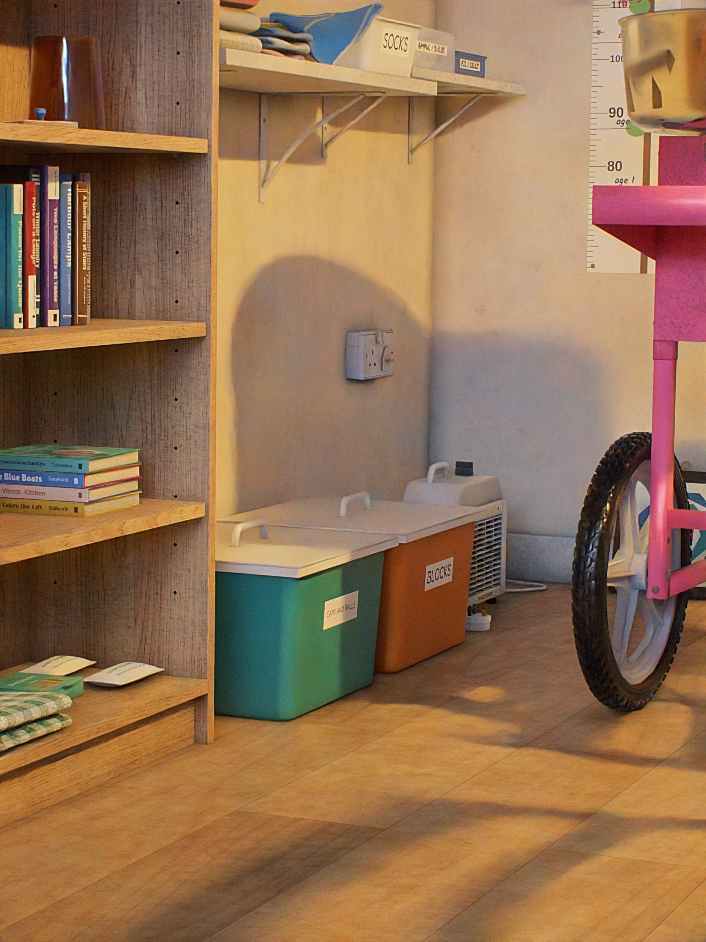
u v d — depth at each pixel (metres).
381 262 4.352
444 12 4.533
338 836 2.654
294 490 4.050
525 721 3.278
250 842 2.623
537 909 2.383
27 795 2.722
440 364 4.604
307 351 4.068
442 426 4.615
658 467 3.311
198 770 2.961
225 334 3.770
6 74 3.065
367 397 4.326
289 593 3.219
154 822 2.704
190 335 3.007
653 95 3.230
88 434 3.133
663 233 3.275
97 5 3.068
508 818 2.744
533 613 4.183
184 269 3.053
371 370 4.246
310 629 3.279
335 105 4.120
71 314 2.897
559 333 4.501
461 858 2.569
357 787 2.884
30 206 2.788
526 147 4.493
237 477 3.840
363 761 3.023
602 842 2.644
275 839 2.637
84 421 3.134
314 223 4.065
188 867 2.519
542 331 4.515
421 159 4.507
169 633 3.112
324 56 3.580
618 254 4.440
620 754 3.083
